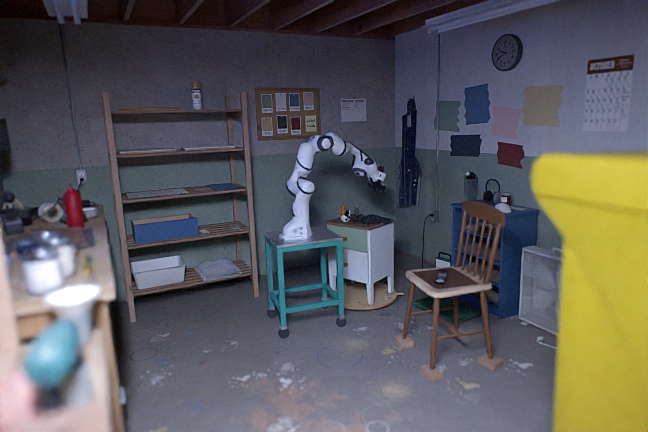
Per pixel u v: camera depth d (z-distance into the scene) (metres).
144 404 2.400
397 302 3.617
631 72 2.638
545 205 1.502
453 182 4.075
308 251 4.530
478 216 2.728
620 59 2.684
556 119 3.098
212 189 3.697
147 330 3.257
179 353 2.919
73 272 1.665
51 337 0.984
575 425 1.488
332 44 4.292
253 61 3.984
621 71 2.687
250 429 2.181
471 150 3.833
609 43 2.731
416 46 4.310
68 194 2.358
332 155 4.479
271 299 3.279
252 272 3.778
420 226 4.576
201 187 3.810
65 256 1.630
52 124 3.388
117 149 3.612
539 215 3.310
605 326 1.345
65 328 1.036
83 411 0.809
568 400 1.507
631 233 1.220
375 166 3.290
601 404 1.383
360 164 3.305
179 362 2.809
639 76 2.604
